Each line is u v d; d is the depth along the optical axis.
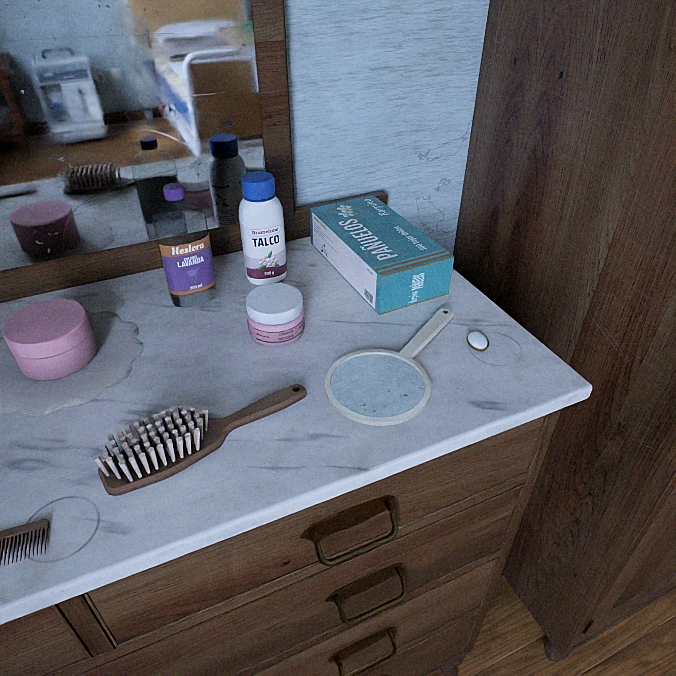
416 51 0.835
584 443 0.893
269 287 0.688
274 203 0.721
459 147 0.972
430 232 1.057
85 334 0.630
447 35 0.841
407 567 0.732
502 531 0.800
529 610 1.189
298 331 0.676
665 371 0.714
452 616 0.922
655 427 0.752
